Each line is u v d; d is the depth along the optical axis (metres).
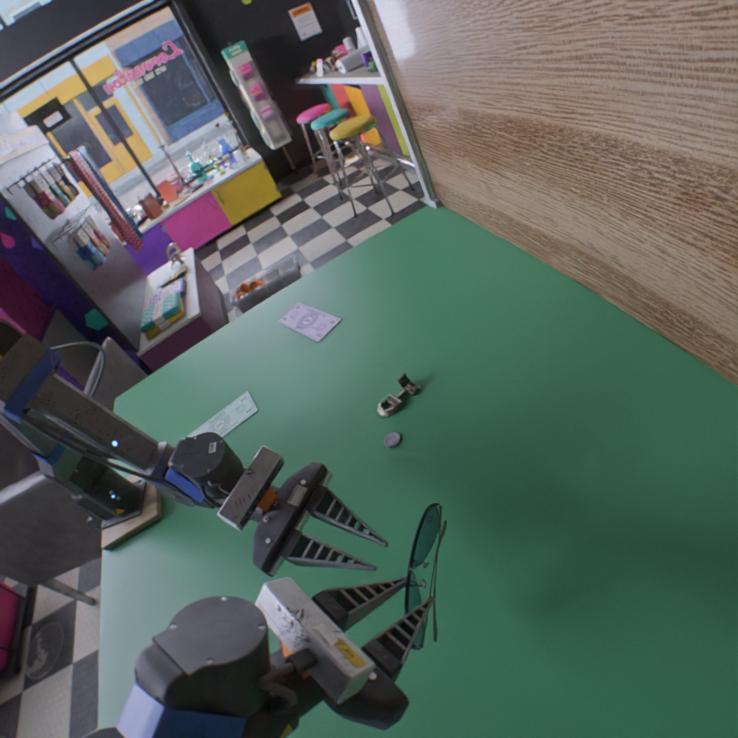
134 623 0.521
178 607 0.523
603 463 0.487
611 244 0.583
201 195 3.654
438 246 0.942
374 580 0.480
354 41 4.201
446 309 0.786
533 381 0.611
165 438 0.796
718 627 0.324
